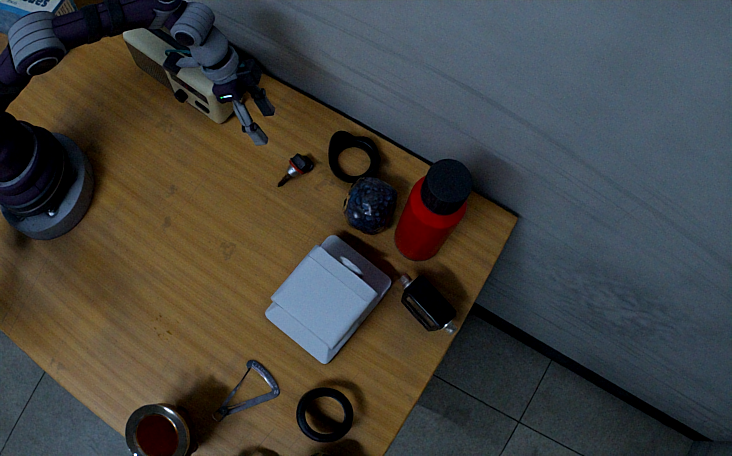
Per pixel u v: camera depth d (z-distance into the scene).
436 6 0.582
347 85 0.844
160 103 0.893
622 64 0.495
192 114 0.889
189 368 0.769
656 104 0.510
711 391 1.043
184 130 0.880
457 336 1.521
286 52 0.854
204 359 0.775
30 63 0.482
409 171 0.879
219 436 0.742
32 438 1.347
